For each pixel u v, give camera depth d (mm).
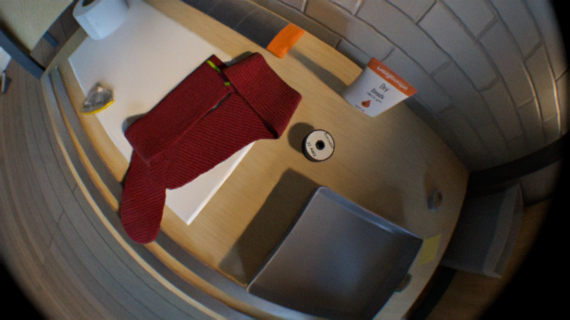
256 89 357
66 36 668
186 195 285
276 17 431
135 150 286
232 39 409
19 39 213
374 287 216
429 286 311
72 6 774
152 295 317
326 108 362
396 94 273
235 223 274
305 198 297
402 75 376
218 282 220
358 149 334
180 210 274
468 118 281
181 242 251
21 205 275
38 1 228
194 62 381
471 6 150
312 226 276
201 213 276
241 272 239
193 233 260
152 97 346
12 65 568
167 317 283
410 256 222
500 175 181
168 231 256
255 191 298
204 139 320
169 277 211
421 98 374
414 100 396
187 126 322
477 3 136
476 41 178
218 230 267
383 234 266
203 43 401
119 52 383
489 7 118
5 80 509
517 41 89
